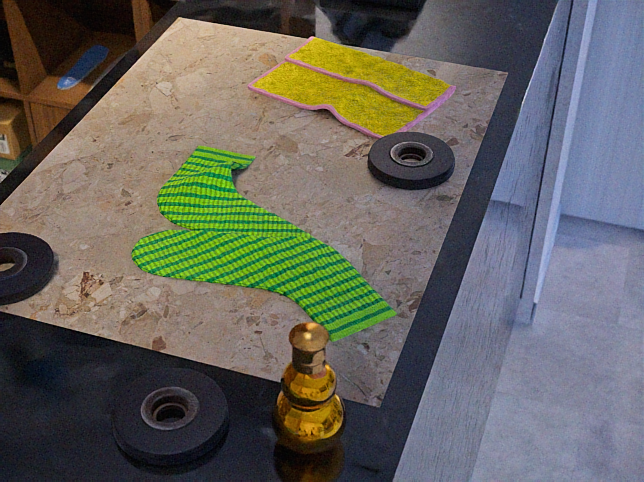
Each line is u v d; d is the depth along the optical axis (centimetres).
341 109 126.4
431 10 149.5
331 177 117.2
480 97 130.8
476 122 126.3
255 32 143.8
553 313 245.7
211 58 138.1
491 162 119.8
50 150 121.2
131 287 102.5
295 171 118.0
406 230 109.8
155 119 126.4
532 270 232.7
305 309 99.8
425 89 130.6
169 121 126.0
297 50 138.2
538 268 231.8
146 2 224.2
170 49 139.9
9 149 268.5
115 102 129.4
